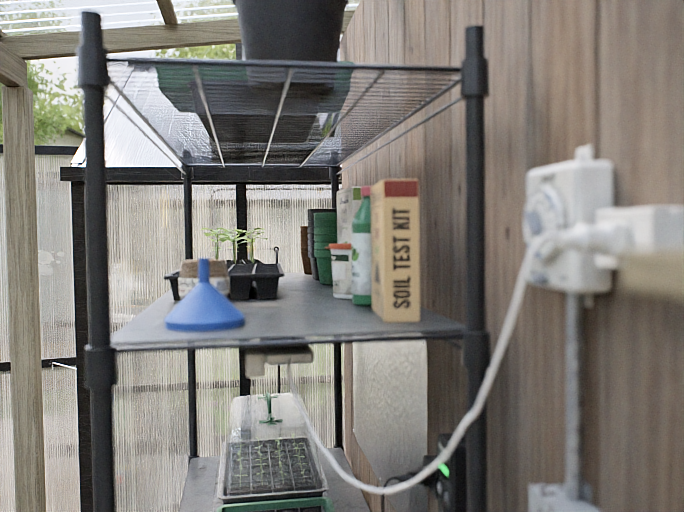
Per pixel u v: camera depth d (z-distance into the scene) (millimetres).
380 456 1555
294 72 847
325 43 861
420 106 1016
